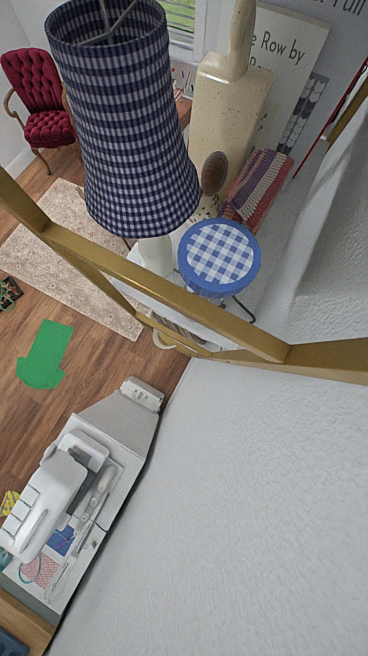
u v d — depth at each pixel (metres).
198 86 0.226
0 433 1.554
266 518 0.146
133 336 1.737
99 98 0.092
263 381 0.272
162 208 0.153
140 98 0.094
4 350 1.709
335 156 0.505
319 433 0.143
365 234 0.211
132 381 1.455
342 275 0.217
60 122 1.765
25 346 1.718
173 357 1.701
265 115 0.267
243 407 0.289
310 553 0.103
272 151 0.242
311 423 0.155
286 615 0.095
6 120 1.814
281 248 0.344
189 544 0.224
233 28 0.164
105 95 0.090
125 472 0.782
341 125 0.372
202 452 0.348
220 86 0.217
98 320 1.768
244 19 0.158
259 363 0.175
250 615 0.113
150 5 0.087
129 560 0.397
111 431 0.884
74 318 1.778
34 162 2.206
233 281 0.155
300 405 0.178
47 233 0.154
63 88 1.613
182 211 0.166
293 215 0.360
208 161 0.246
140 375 1.666
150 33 0.077
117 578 0.403
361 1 0.155
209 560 0.177
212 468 0.278
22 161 2.121
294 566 0.107
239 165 0.282
